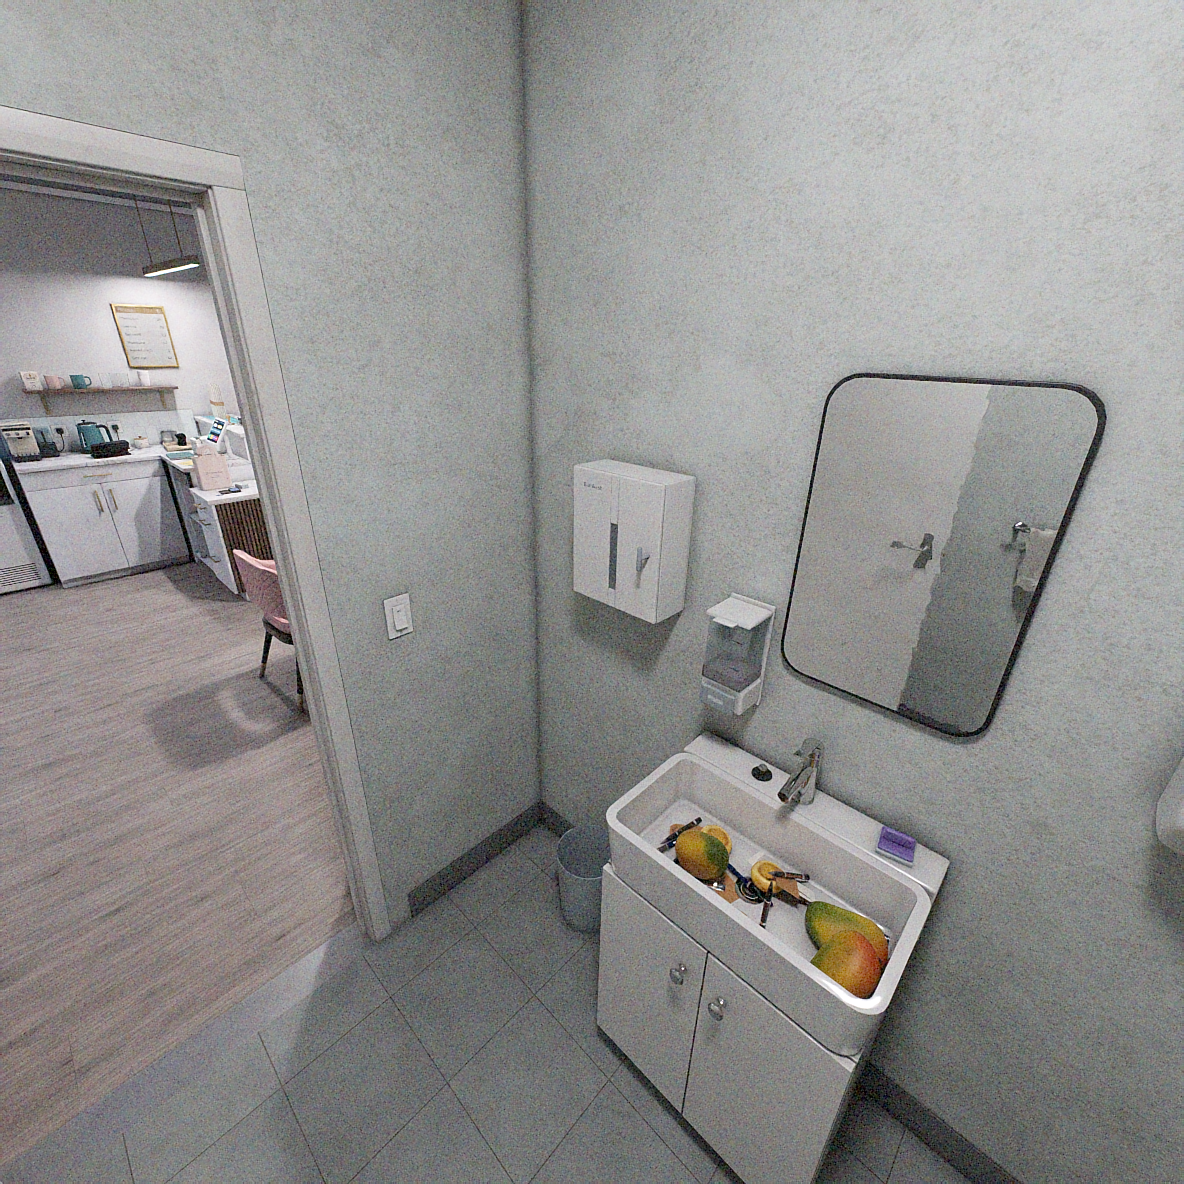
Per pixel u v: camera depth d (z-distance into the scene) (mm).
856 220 929
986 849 1077
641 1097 1449
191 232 4459
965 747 1049
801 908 1149
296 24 985
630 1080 1481
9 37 772
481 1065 1505
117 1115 1396
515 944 1805
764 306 1071
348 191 1117
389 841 1708
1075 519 845
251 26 944
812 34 898
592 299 1345
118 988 1663
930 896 1063
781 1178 1135
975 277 845
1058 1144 1149
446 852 1910
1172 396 742
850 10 857
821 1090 980
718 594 1338
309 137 1045
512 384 1535
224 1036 1555
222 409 4657
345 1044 1543
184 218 4406
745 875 1217
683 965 1155
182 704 2922
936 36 799
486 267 1378
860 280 949
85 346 4219
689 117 1067
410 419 1352
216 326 4750
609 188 1228
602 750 1841
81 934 1808
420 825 1783
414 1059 1514
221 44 924
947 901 1162
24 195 3796
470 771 1876
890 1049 1375
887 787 1181
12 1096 1427
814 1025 945
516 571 1755
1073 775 943
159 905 1903
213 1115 1399
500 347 1473
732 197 1054
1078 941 1012
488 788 1969
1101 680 880
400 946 1791
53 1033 1555
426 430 1391
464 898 1948
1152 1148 1027
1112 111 708
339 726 1464
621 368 1344
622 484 1284
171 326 4541
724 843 1256
